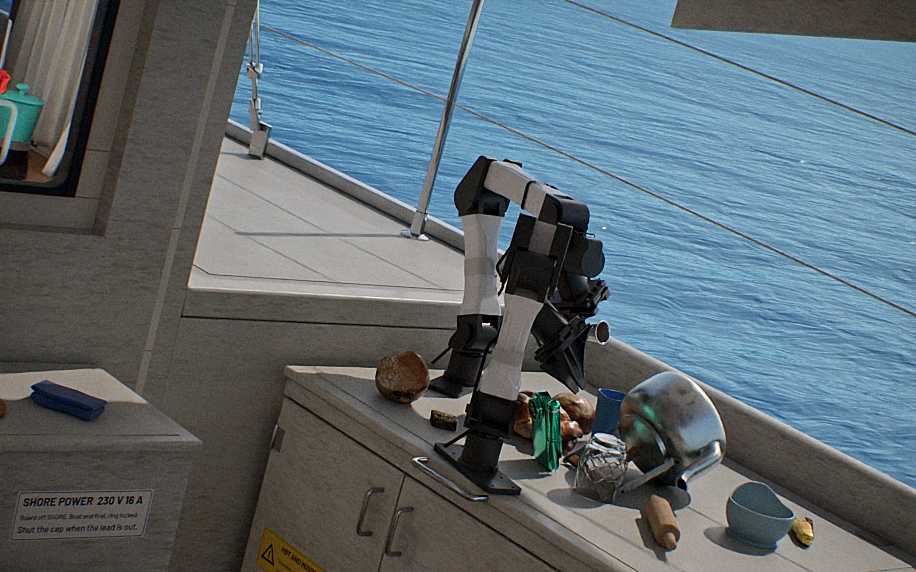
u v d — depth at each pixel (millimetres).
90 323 3292
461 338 3675
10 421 2911
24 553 2929
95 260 3255
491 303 3683
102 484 2983
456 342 3686
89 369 3273
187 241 3368
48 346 3252
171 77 3229
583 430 3622
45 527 2938
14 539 2907
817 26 3684
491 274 3686
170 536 3108
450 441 3208
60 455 2912
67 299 3245
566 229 3114
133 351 3372
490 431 3194
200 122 3300
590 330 3360
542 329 3333
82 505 2971
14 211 3167
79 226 3261
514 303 3101
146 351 3391
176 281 3381
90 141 3218
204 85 3278
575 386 3339
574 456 3402
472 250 3696
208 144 3326
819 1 3682
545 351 3331
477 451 3191
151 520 3071
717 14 3871
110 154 3251
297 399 3543
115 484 3000
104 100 3208
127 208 3262
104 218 3255
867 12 3597
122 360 3363
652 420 3341
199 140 3311
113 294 3303
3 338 3187
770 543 3235
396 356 3527
